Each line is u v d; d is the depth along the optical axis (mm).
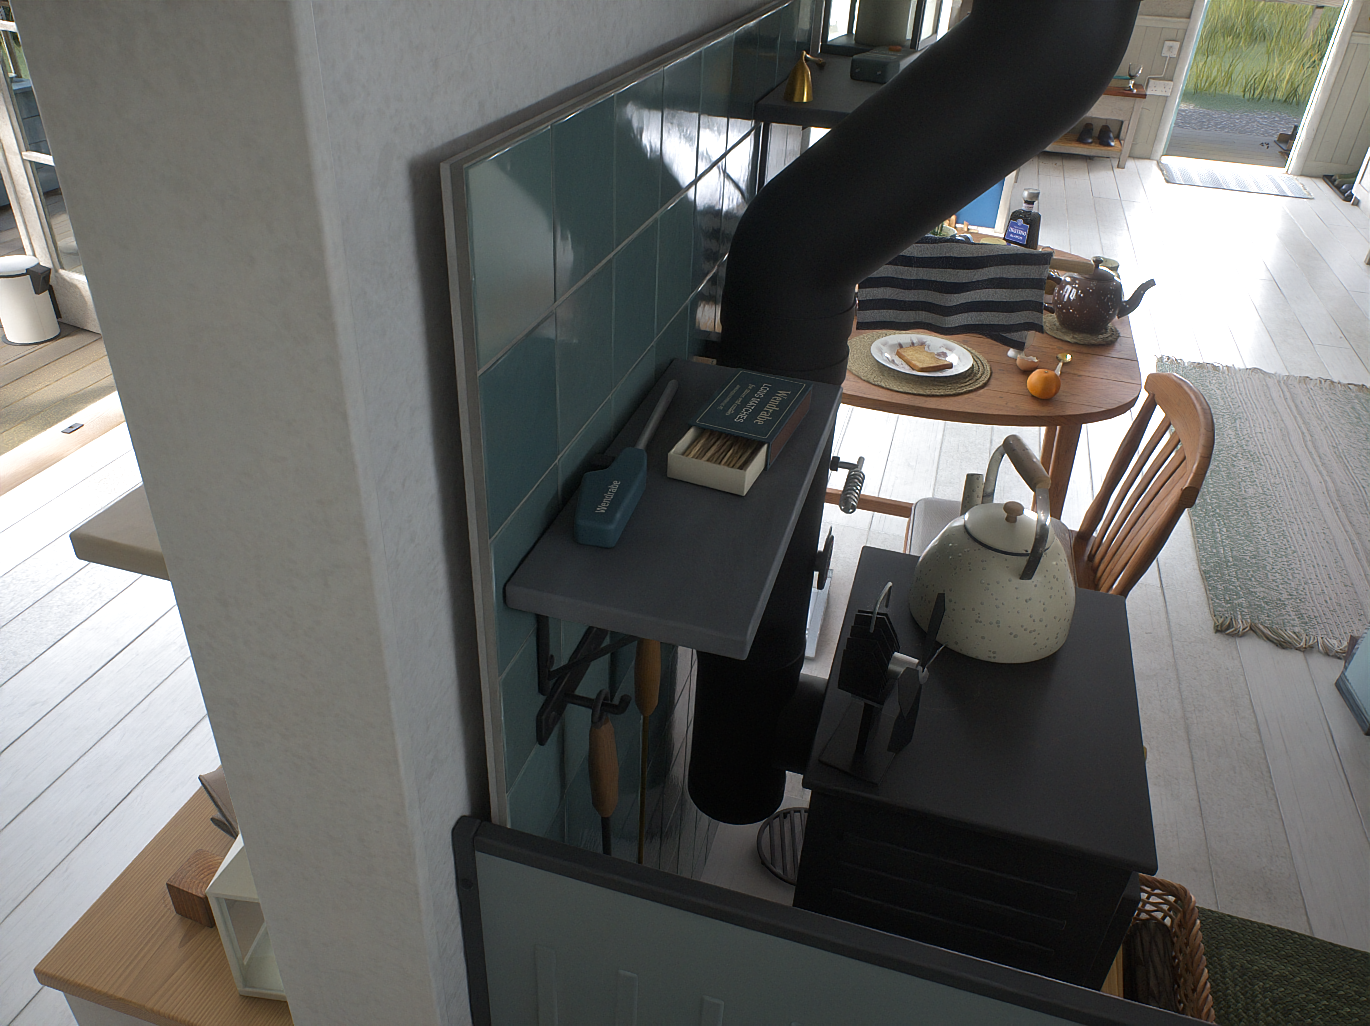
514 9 567
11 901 1774
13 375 3458
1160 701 2340
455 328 524
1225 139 7544
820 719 1082
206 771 2039
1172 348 4115
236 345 462
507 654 653
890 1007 671
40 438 3102
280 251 429
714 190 943
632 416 813
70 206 449
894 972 652
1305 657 2500
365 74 444
